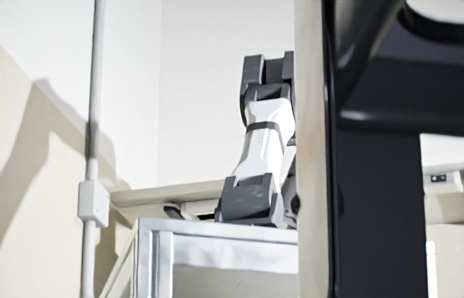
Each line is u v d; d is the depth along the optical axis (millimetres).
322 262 506
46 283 2265
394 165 577
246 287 1684
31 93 2299
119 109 2730
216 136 2911
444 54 590
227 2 3043
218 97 2949
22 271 2176
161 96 2991
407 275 556
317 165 527
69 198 2412
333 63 528
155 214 2630
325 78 529
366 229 561
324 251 504
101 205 2465
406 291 553
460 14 2864
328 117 522
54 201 2343
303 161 552
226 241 1521
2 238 2117
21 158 2226
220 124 2920
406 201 571
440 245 2667
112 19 2751
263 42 2974
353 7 503
